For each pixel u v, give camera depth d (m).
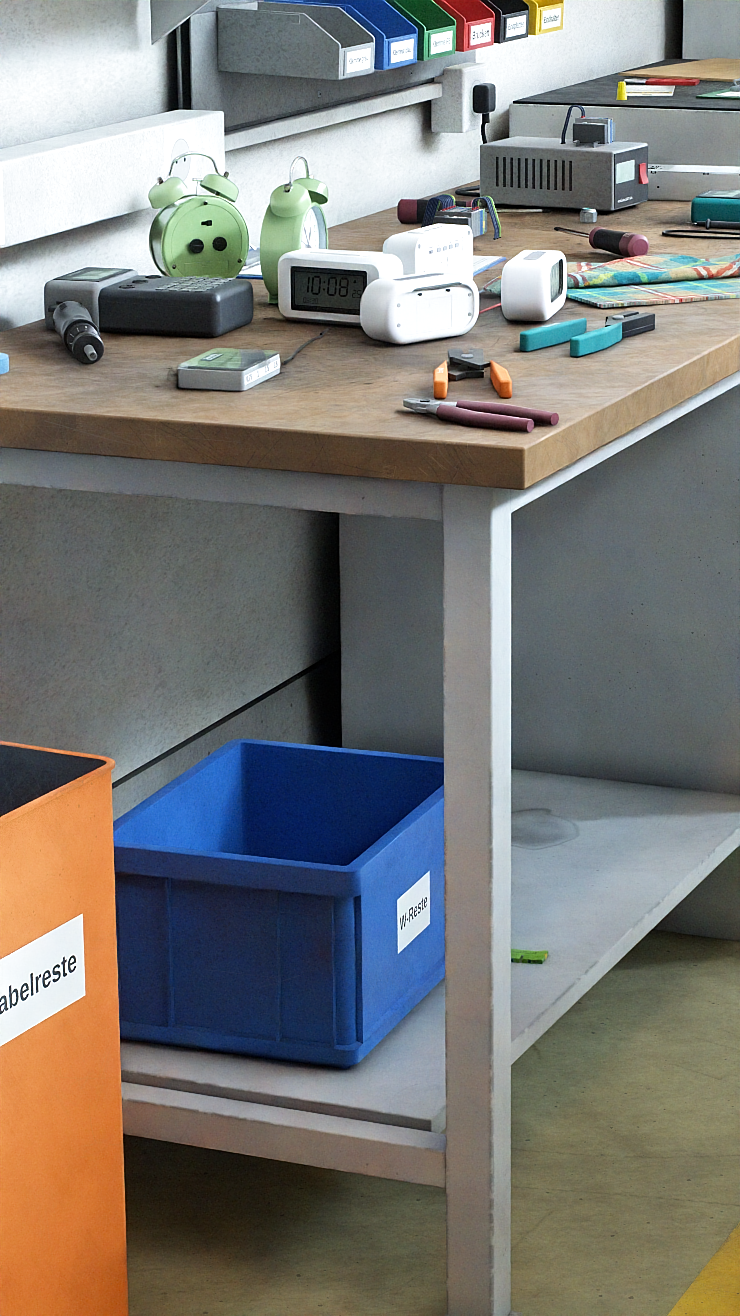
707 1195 3.617
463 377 3.332
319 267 3.625
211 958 3.462
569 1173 3.677
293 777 3.796
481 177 4.547
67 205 3.656
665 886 3.984
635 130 4.869
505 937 3.216
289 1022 3.448
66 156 3.643
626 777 4.385
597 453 3.340
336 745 4.667
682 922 4.404
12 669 3.801
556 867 4.056
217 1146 3.372
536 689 4.406
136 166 3.794
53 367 3.419
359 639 4.493
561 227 4.365
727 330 3.592
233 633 4.326
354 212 4.550
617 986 4.227
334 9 4.079
